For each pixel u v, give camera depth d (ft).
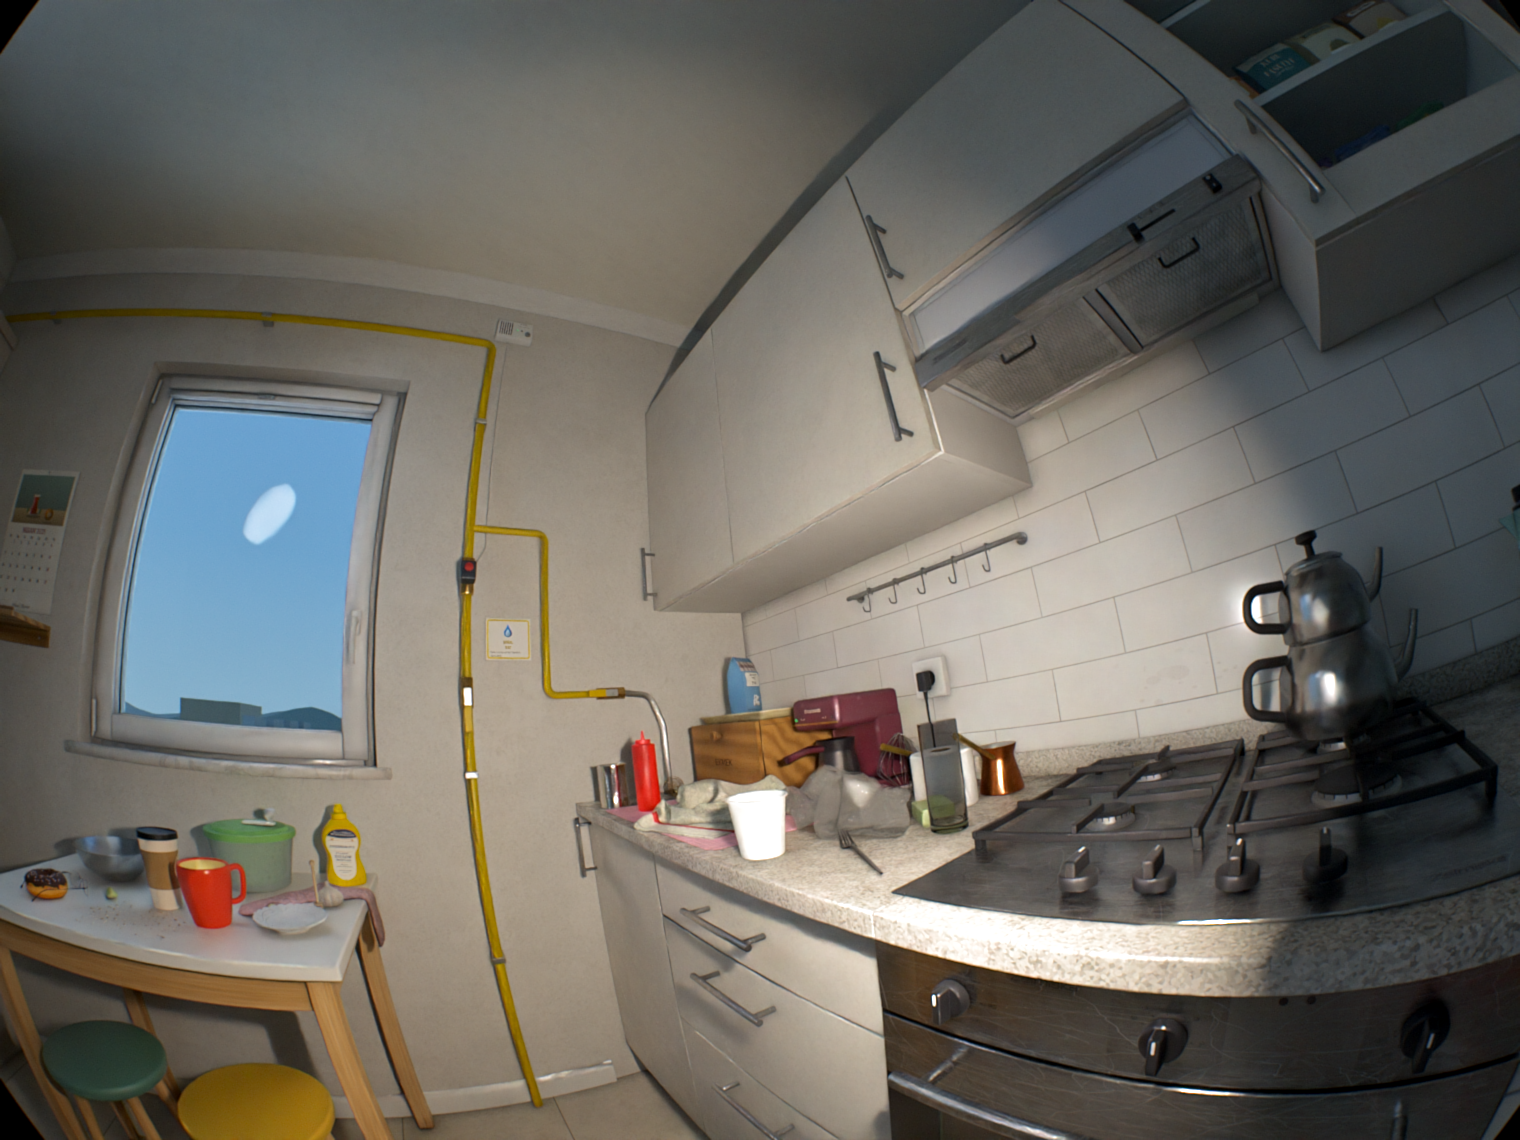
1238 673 1.968
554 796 4.176
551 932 3.716
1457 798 0.460
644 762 3.721
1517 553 0.669
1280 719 1.437
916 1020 1.275
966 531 3.516
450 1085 2.589
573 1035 3.409
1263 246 1.481
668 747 4.732
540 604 4.640
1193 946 0.679
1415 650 1.164
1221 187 1.202
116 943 0.699
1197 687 2.150
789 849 2.276
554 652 4.587
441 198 3.777
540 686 4.419
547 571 4.601
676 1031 2.709
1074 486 2.849
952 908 1.291
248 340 3.337
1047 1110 0.810
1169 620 2.323
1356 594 1.193
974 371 2.574
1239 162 1.113
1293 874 0.707
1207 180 1.239
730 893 2.224
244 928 1.484
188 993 0.921
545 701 4.404
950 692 3.527
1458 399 0.913
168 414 2.829
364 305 4.199
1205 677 2.119
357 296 4.162
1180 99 1.236
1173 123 1.362
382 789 3.344
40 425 1.578
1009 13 2.529
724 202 4.630
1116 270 1.707
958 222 2.343
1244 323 1.904
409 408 4.323
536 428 5.092
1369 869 0.525
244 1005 1.115
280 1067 1.207
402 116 2.784
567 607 4.785
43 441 1.620
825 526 3.406
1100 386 2.678
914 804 2.475
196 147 1.845
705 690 5.361
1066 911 1.046
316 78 2.028
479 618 4.269
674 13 2.594
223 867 1.546
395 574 3.914
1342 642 1.205
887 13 2.679
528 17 2.337
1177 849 1.157
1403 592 1.244
